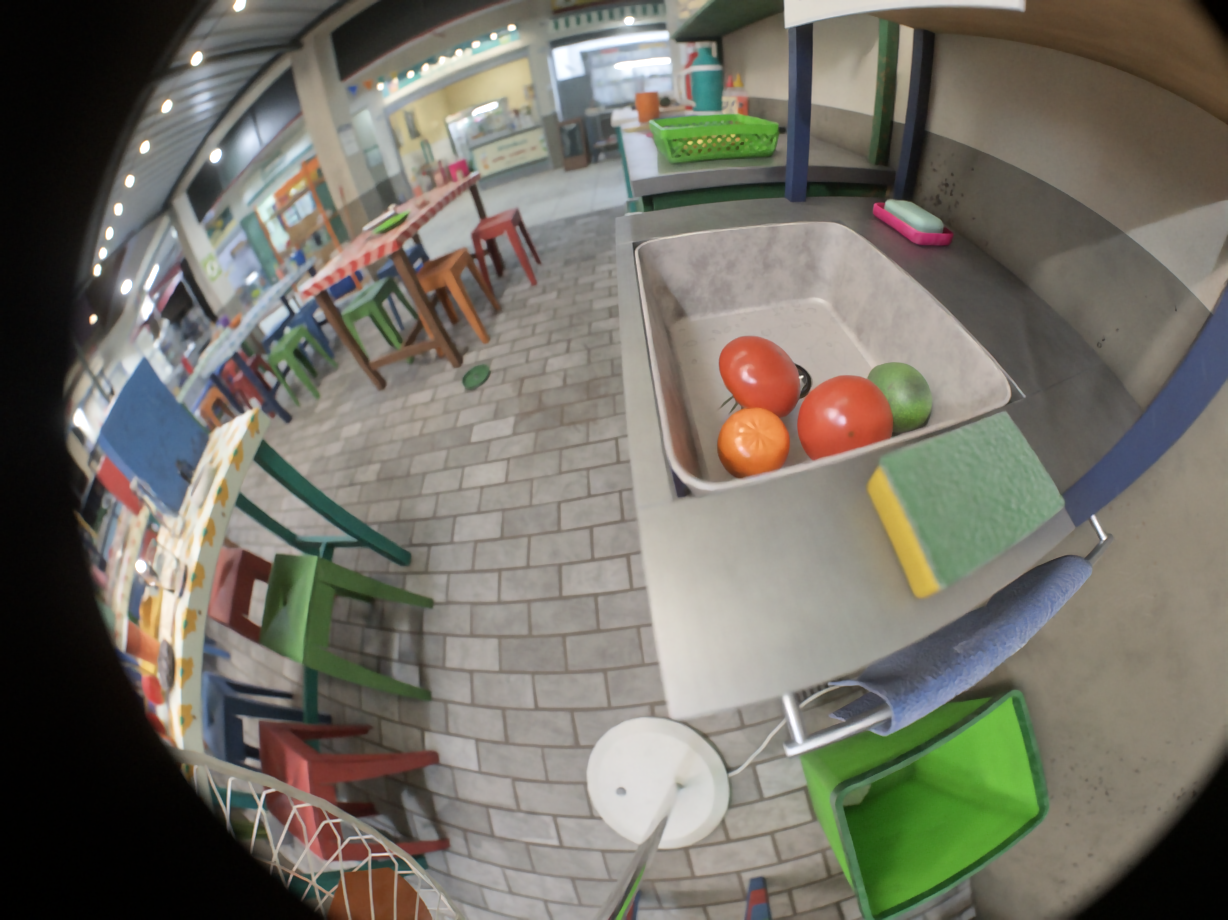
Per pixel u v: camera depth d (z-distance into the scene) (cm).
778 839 39.3
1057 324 26.8
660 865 35.0
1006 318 27.3
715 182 48.4
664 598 14.7
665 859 36.4
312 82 89.7
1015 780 19.0
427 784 40.5
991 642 15.2
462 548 94.5
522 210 331.7
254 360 127.2
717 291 45.5
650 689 69.4
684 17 83.4
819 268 45.8
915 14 22.0
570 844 37.4
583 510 104.2
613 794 47.5
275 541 84.3
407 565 87.9
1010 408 20.1
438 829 30.2
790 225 41.6
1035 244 28.9
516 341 165.1
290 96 90.2
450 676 66.5
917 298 31.3
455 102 527.6
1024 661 31.9
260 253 305.2
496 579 88.6
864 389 26.7
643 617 82.3
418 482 111.4
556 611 83.1
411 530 97.7
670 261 41.9
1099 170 16.1
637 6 284.5
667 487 18.6
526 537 98.1
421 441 125.2
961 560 11.4
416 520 100.7
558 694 67.4
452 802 38.8
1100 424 17.8
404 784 37.7
